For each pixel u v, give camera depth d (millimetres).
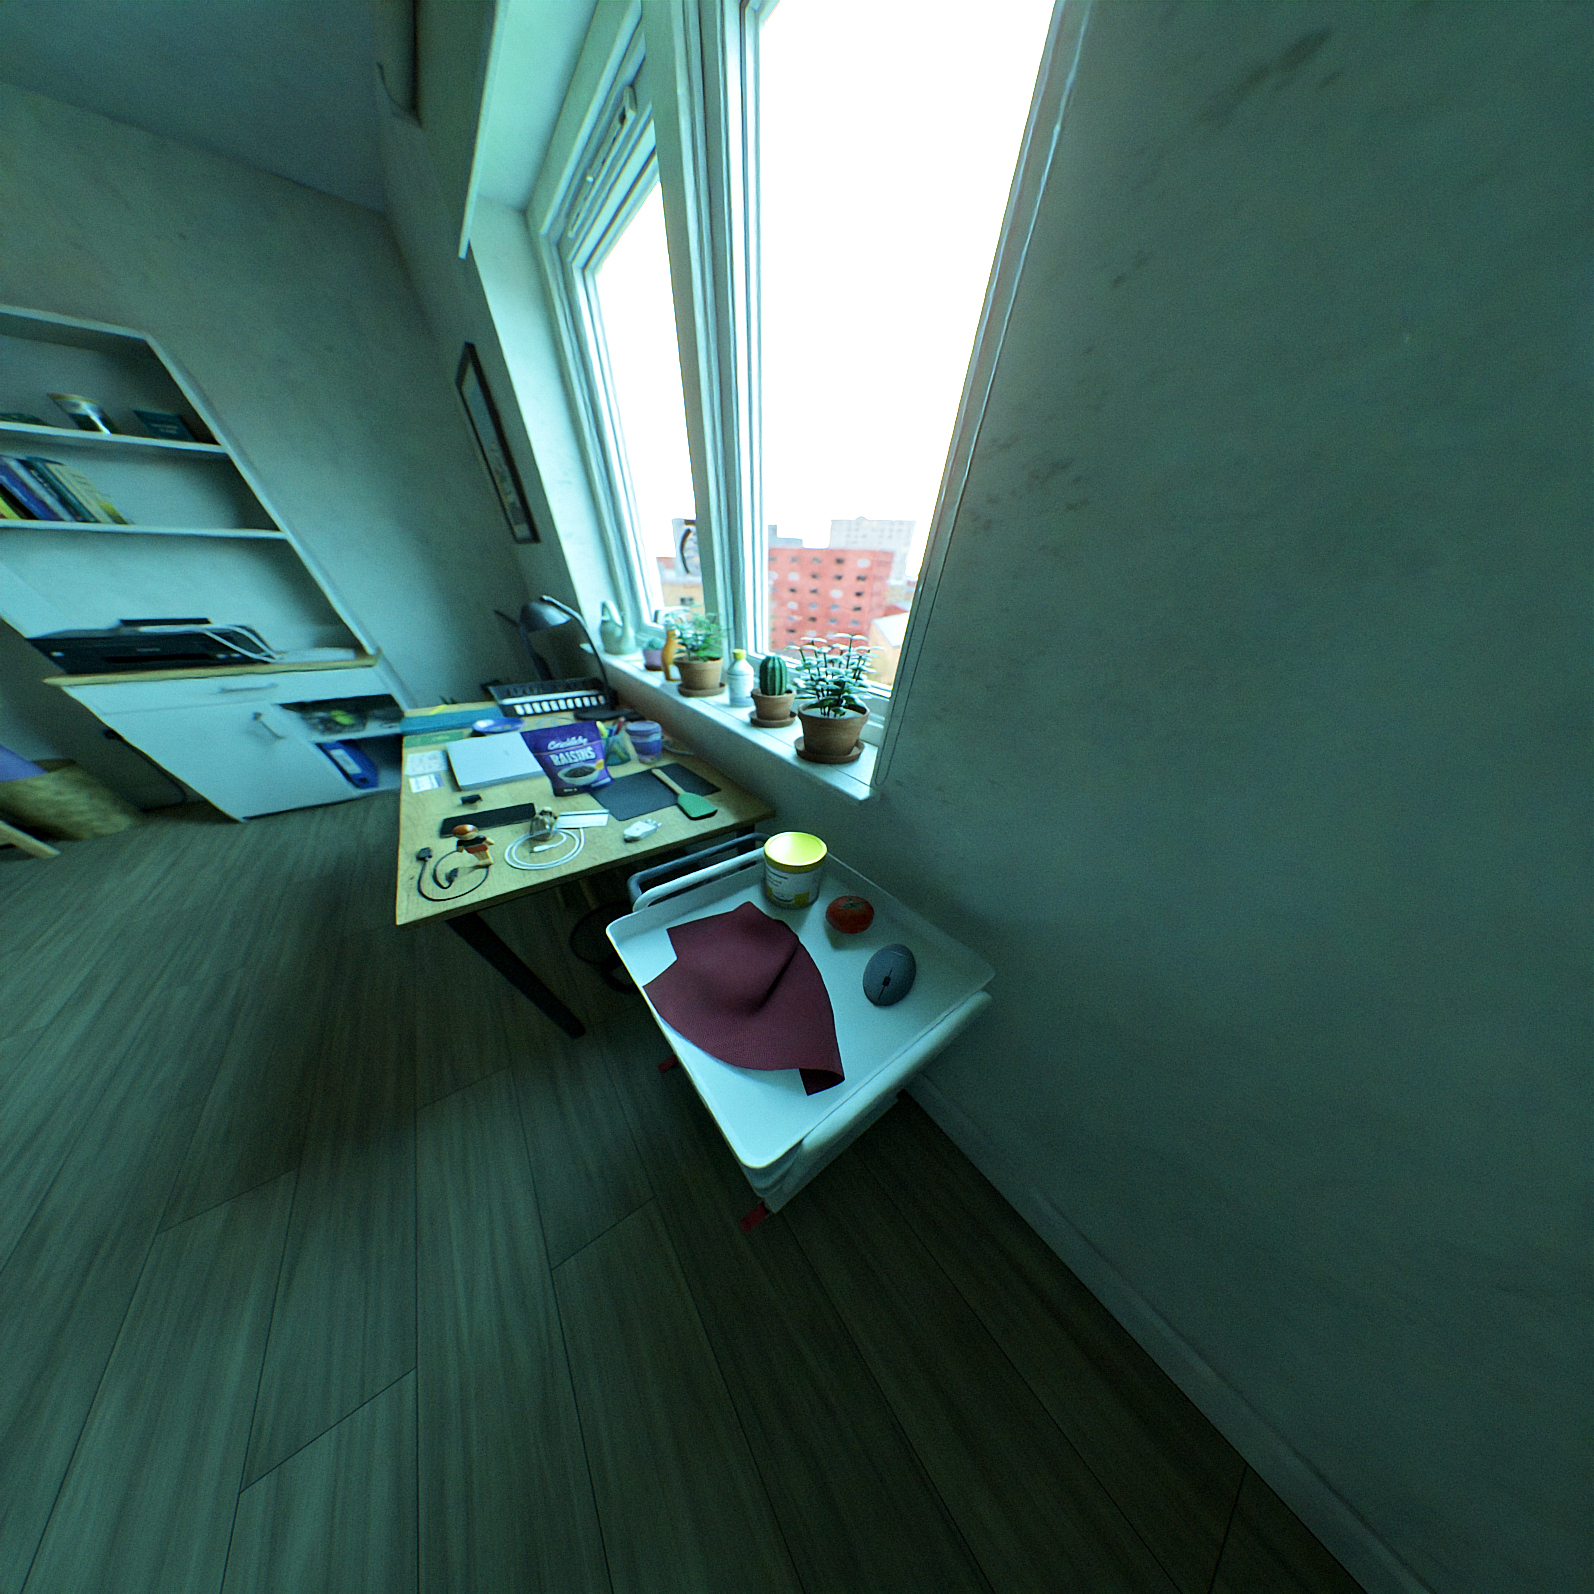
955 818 517
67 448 1288
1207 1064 397
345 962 1212
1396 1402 391
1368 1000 289
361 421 1558
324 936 1291
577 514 1312
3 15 868
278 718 1650
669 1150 849
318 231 1300
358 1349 625
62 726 1628
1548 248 160
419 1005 1104
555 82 680
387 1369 611
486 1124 878
